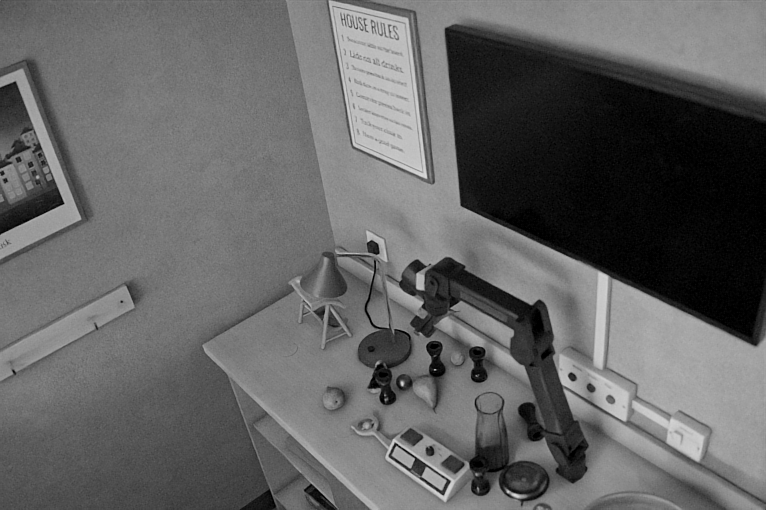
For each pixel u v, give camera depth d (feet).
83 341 6.638
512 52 4.531
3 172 5.552
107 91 5.919
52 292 6.259
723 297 4.132
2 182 5.575
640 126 4.044
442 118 5.754
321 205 7.896
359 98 6.417
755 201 3.680
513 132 4.869
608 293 5.154
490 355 6.675
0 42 5.211
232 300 7.600
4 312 6.027
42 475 6.852
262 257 7.644
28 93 5.452
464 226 6.202
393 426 6.249
